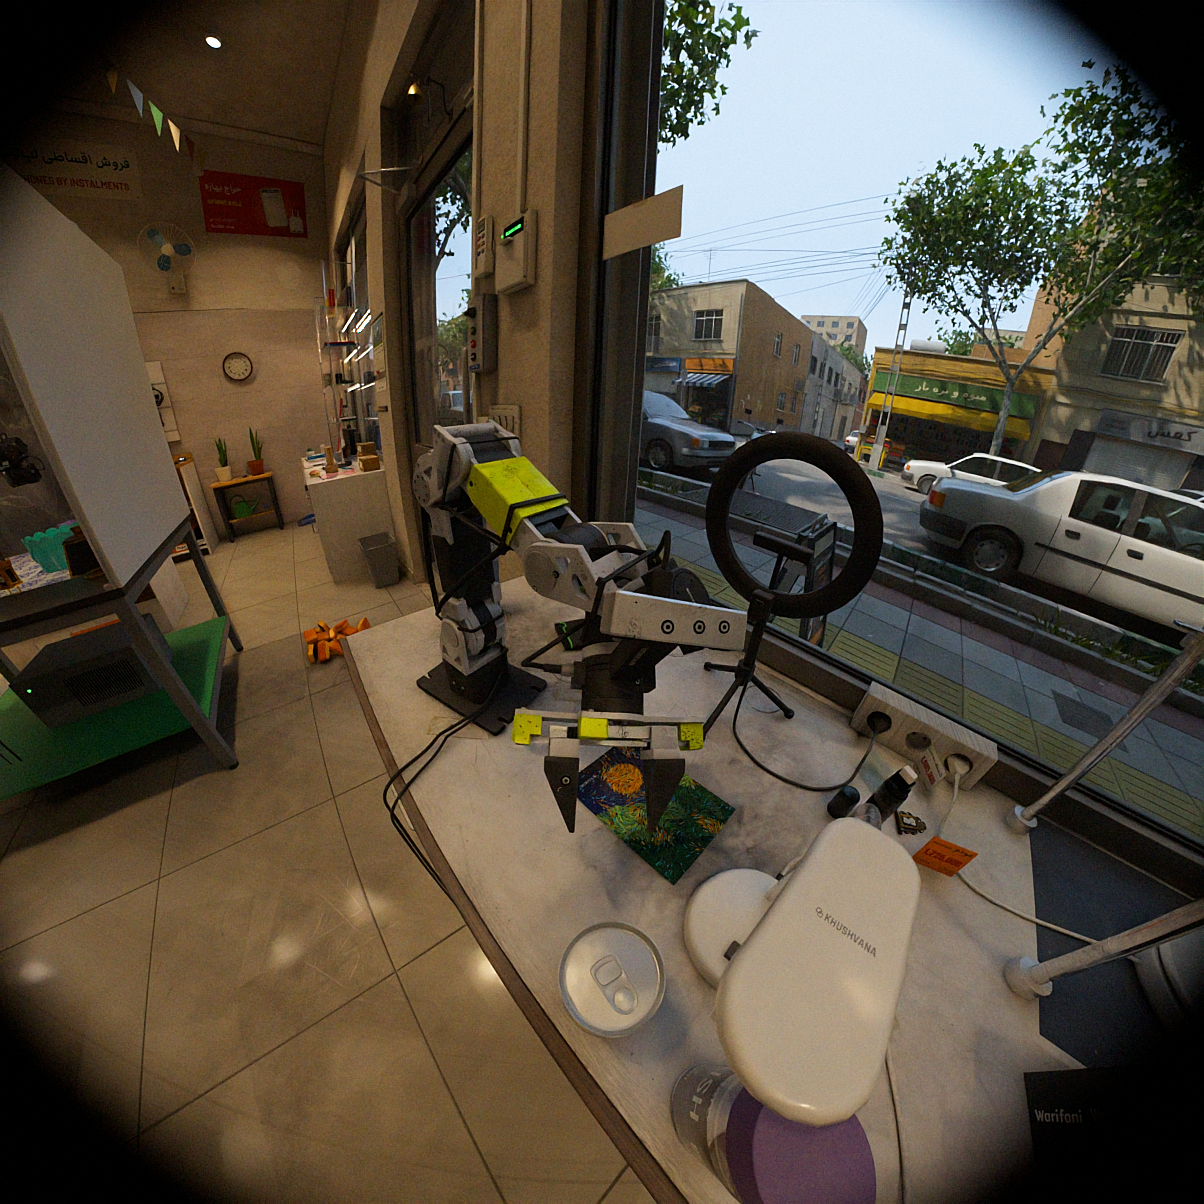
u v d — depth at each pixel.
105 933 0.472
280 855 0.780
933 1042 0.163
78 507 0.519
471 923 0.271
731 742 0.489
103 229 1.416
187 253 1.805
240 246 2.106
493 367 0.884
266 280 2.375
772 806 0.394
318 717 1.274
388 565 2.224
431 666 0.607
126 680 0.874
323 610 1.972
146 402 0.918
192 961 0.497
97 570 0.678
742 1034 0.075
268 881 0.709
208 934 0.555
